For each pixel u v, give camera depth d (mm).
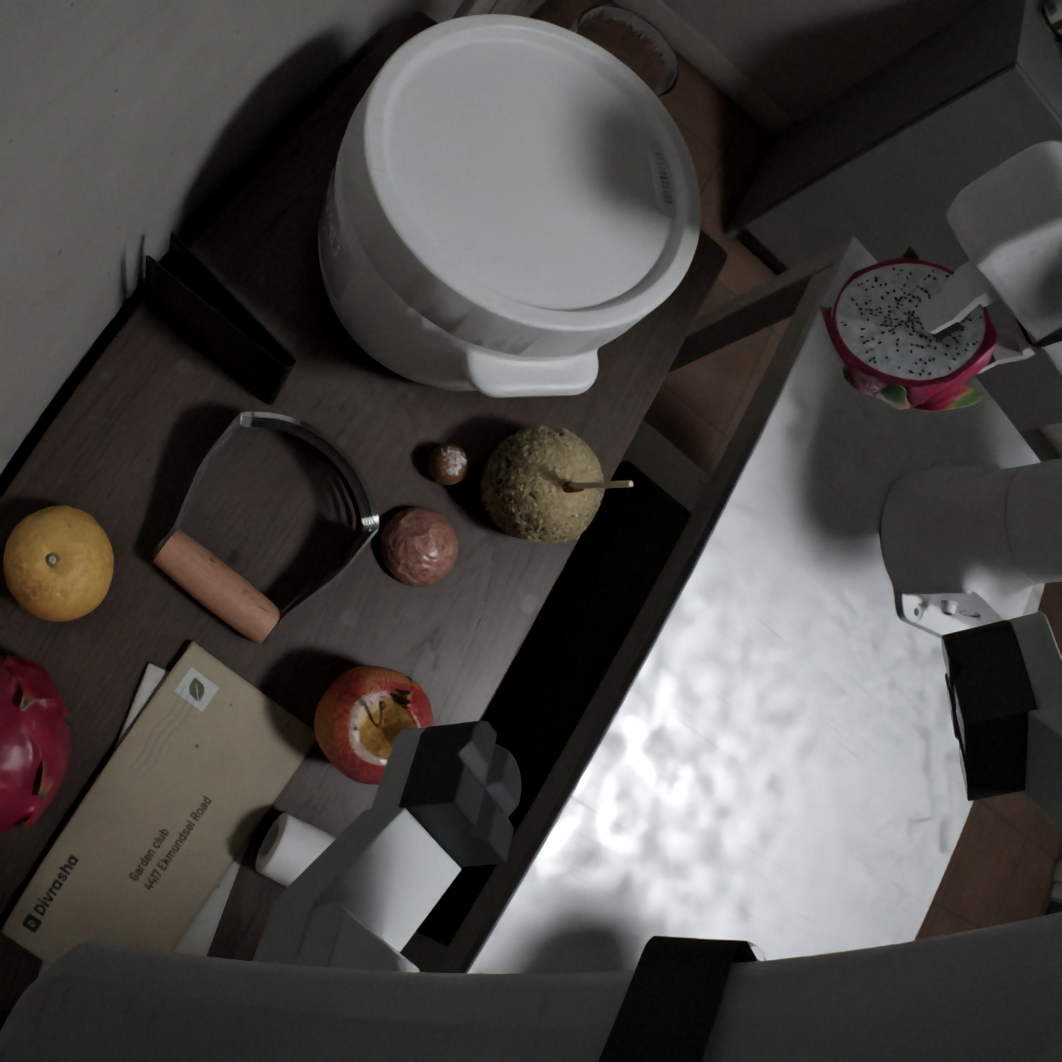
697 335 1057
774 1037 64
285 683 536
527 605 614
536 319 425
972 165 1245
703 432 1690
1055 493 618
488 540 606
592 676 1170
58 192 311
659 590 713
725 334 1025
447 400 603
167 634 506
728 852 675
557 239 445
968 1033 56
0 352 364
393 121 411
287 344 557
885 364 422
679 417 1668
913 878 772
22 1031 93
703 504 743
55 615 438
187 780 495
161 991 94
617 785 636
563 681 1151
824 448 762
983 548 690
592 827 624
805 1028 63
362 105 404
